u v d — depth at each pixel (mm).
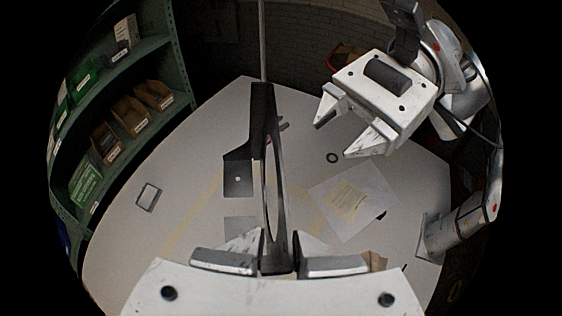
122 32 447
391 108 143
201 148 714
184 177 636
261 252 89
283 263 104
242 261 67
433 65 135
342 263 67
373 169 651
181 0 1613
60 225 272
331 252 81
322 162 672
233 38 1927
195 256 66
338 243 503
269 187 616
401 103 141
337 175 639
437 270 384
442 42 101
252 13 1575
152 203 564
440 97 216
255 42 1887
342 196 586
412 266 424
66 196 397
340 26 1302
